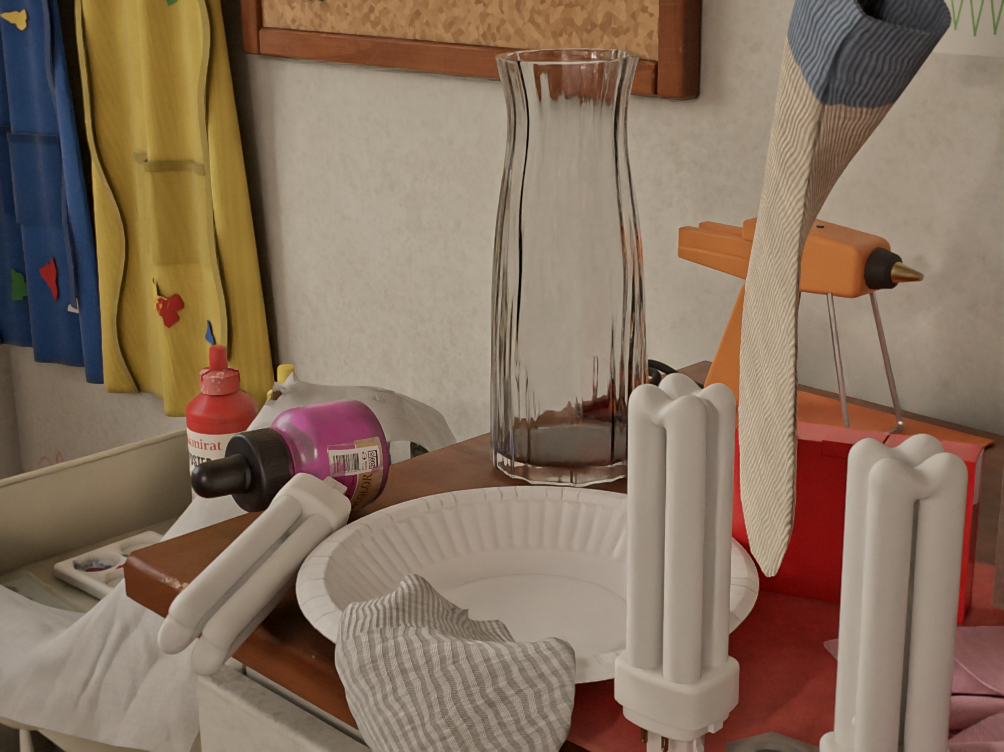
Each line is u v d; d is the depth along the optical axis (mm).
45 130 1493
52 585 1156
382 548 643
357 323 1241
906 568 418
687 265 978
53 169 1500
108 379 1485
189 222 1353
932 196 841
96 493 1223
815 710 544
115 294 1451
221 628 567
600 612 617
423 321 1180
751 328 597
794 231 551
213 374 1204
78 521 1217
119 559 1174
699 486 470
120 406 1556
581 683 565
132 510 1250
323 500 649
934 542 417
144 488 1254
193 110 1306
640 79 949
